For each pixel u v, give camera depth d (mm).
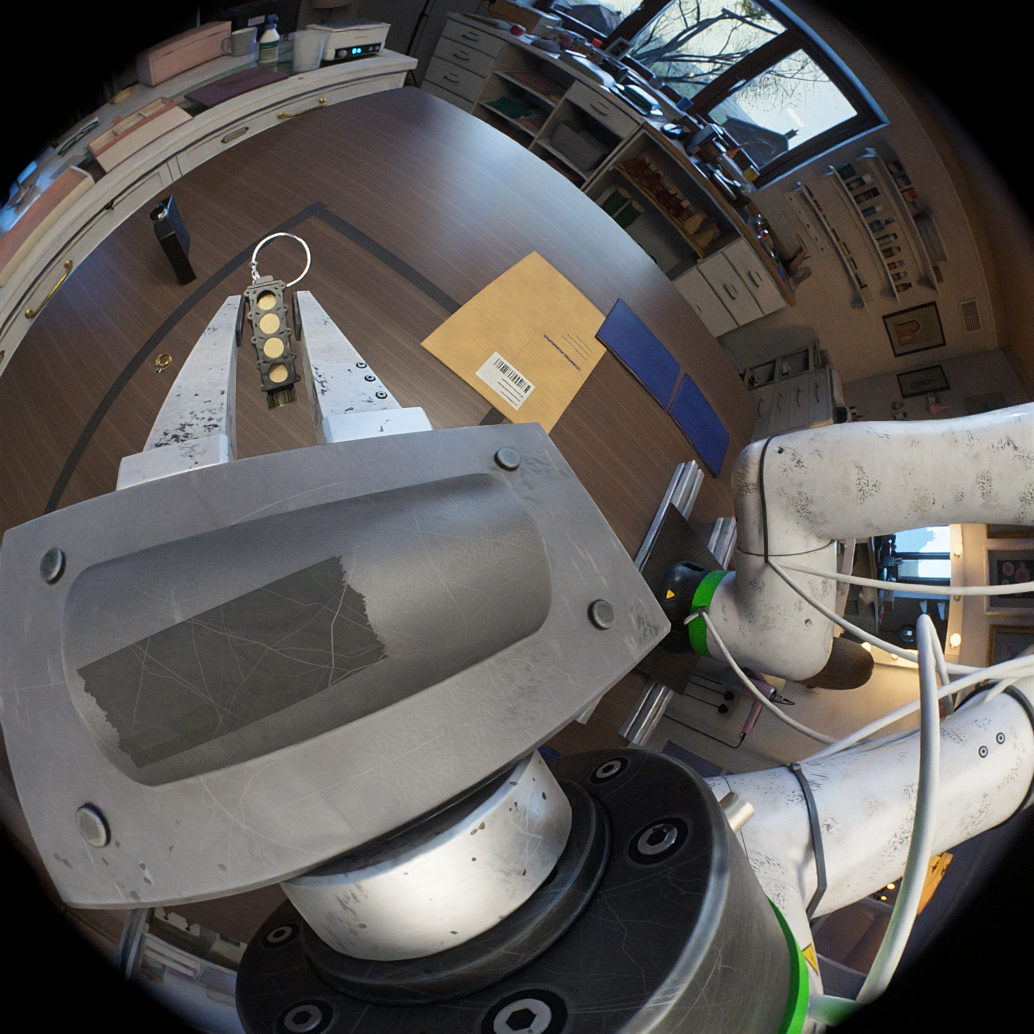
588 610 63
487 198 434
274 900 226
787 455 273
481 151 433
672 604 448
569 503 78
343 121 309
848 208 758
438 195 396
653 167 1328
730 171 1085
